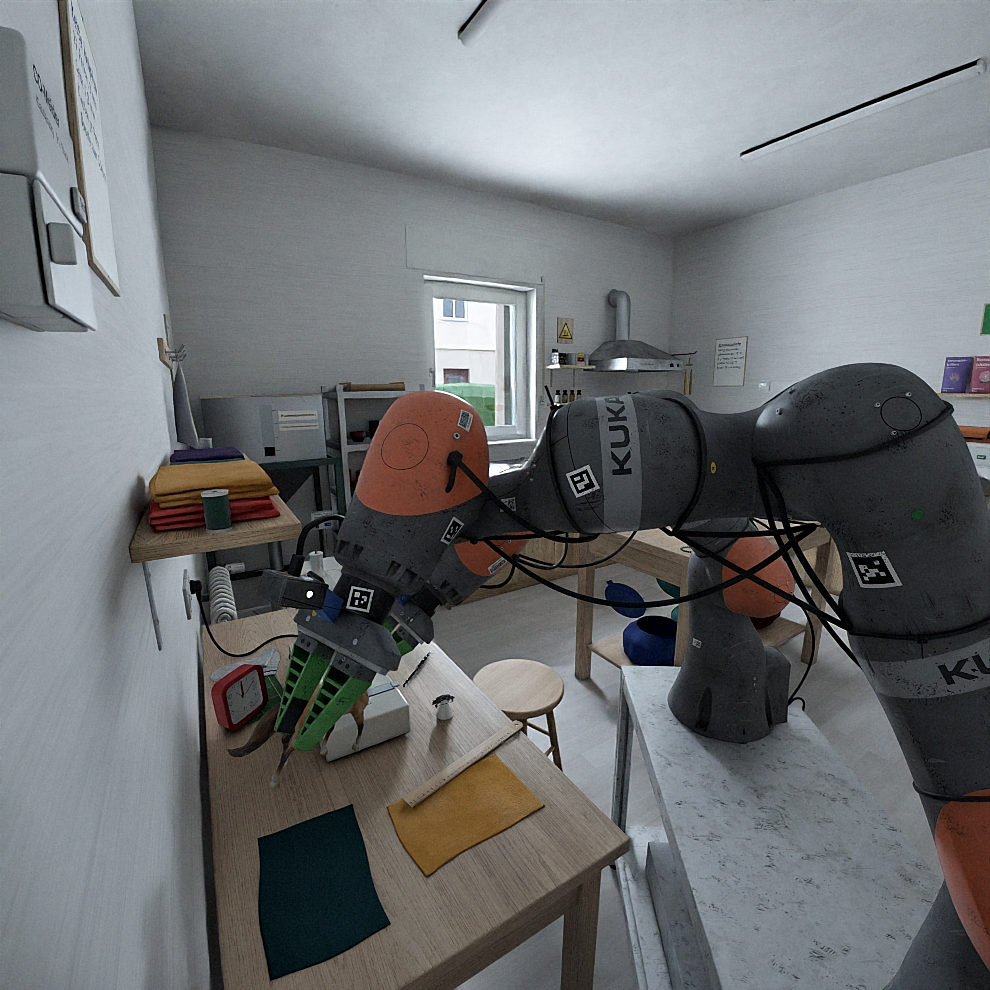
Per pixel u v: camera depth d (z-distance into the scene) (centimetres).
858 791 89.5
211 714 108.9
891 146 275.2
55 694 26.3
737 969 61.2
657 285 465.5
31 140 21.5
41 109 22.8
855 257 339.1
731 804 88.1
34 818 20.9
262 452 249.0
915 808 163.4
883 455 34.2
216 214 271.5
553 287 402.7
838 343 356.8
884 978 58.6
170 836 51.9
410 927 64.1
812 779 93.0
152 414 104.7
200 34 184.3
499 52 202.6
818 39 189.3
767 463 42.6
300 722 59.0
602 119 256.7
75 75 47.1
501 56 205.3
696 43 195.4
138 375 87.4
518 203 371.7
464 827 80.1
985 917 32.6
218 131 259.3
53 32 42.0
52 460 31.9
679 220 415.8
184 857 58.0
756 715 104.7
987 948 32.7
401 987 57.0
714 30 187.2
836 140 271.8
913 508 34.1
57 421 34.1
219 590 187.7
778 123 256.3
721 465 45.3
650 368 406.9
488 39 194.4
